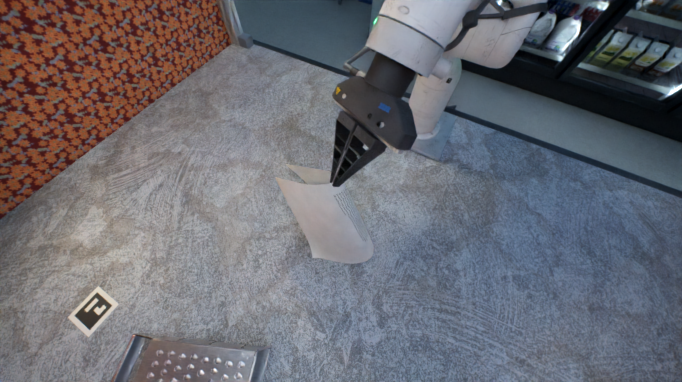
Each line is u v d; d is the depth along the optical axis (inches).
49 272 19.54
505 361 16.98
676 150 71.41
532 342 17.57
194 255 20.41
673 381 16.43
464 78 86.66
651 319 18.36
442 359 17.01
